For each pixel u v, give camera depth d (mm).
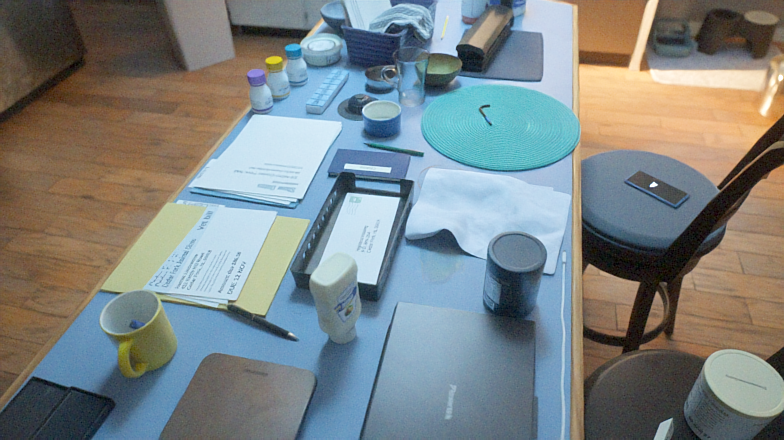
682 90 3142
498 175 1077
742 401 862
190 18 3307
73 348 820
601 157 1582
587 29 3231
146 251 965
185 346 818
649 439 953
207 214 1027
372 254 942
